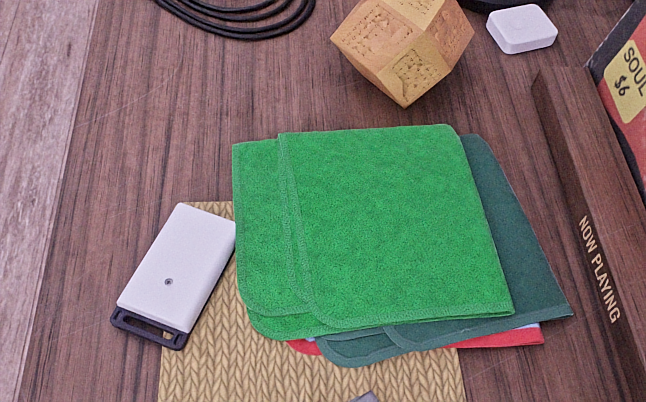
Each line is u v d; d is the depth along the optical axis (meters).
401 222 0.355
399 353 0.326
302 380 0.321
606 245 0.354
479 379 0.330
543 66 0.463
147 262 0.339
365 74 0.431
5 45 1.431
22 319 1.078
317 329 0.328
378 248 0.345
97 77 0.431
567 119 0.405
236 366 0.323
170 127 0.411
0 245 1.153
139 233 0.366
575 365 0.337
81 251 0.358
